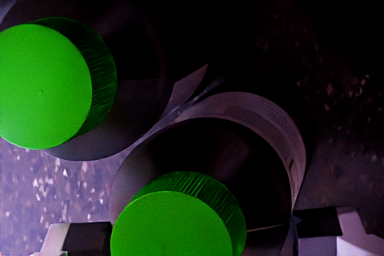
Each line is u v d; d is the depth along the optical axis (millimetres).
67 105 176
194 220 175
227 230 174
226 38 275
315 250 187
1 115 181
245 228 189
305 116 275
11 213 316
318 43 267
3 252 322
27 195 312
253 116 224
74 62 173
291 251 290
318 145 277
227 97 244
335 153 276
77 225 205
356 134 272
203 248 176
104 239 197
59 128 178
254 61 274
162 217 177
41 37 173
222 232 174
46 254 193
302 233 188
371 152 272
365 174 275
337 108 271
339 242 184
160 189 177
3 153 310
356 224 188
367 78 267
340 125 273
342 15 1104
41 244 316
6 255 322
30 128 180
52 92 176
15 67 177
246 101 240
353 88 268
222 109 224
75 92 175
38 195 311
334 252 187
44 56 174
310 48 268
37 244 317
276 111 245
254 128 213
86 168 302
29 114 179
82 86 174
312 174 280
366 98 268
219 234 174
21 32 174
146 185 191
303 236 187
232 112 221
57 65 174
